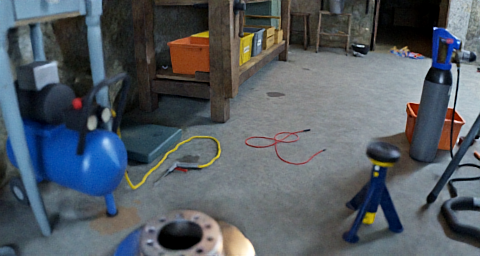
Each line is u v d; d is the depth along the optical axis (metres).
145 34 1.915
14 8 0.800
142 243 0.835
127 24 1.950
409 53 4.226
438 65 1.364
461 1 3.577
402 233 1.059
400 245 1.005
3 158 1.250
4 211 1.115
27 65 1.012
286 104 2.267
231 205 1.230
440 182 1.166
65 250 0.964
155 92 2.118
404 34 6.362
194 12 2.773
